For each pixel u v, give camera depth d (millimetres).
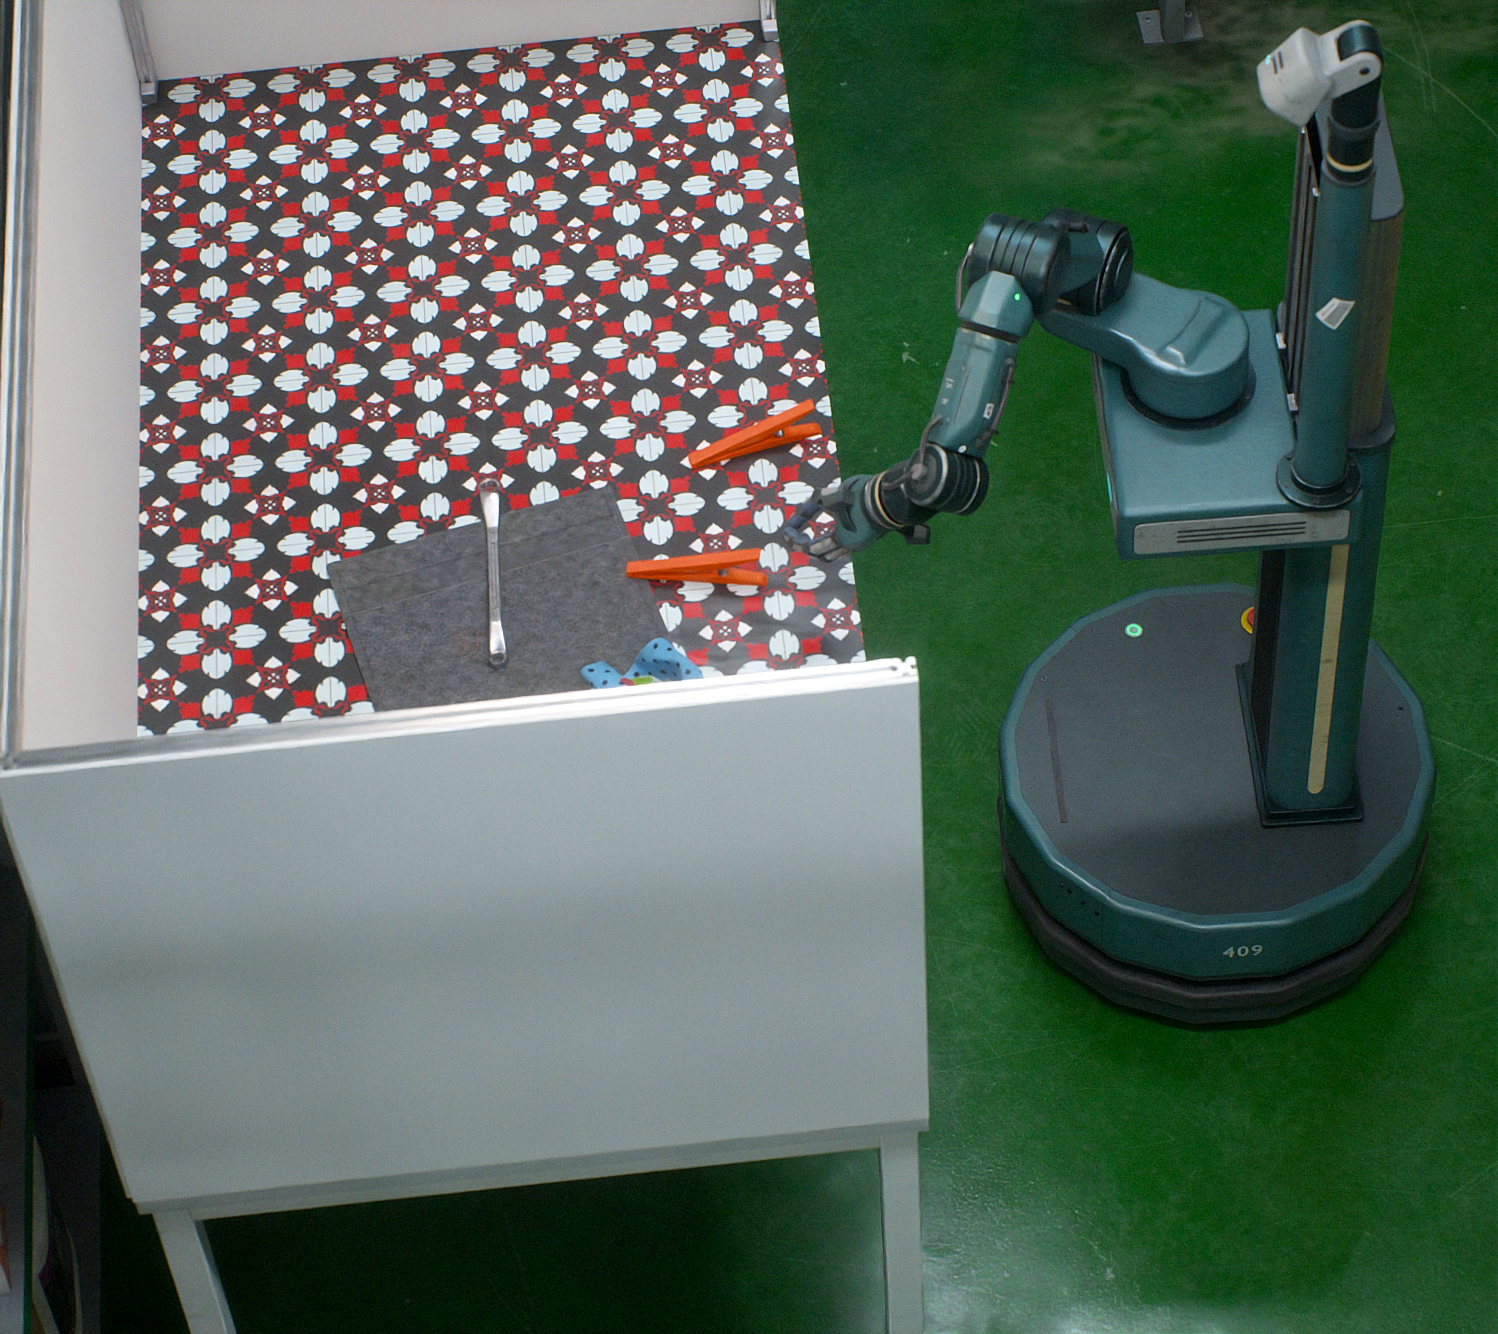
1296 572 4343
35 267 3676
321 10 4743
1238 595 4898
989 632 5196
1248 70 5827
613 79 4766
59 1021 4588
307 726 3306
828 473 4358
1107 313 4201
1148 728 4778
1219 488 4143
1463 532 5259
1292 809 4668
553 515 4336
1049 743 4772
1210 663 4835
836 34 5922
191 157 4721
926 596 5240
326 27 4765
